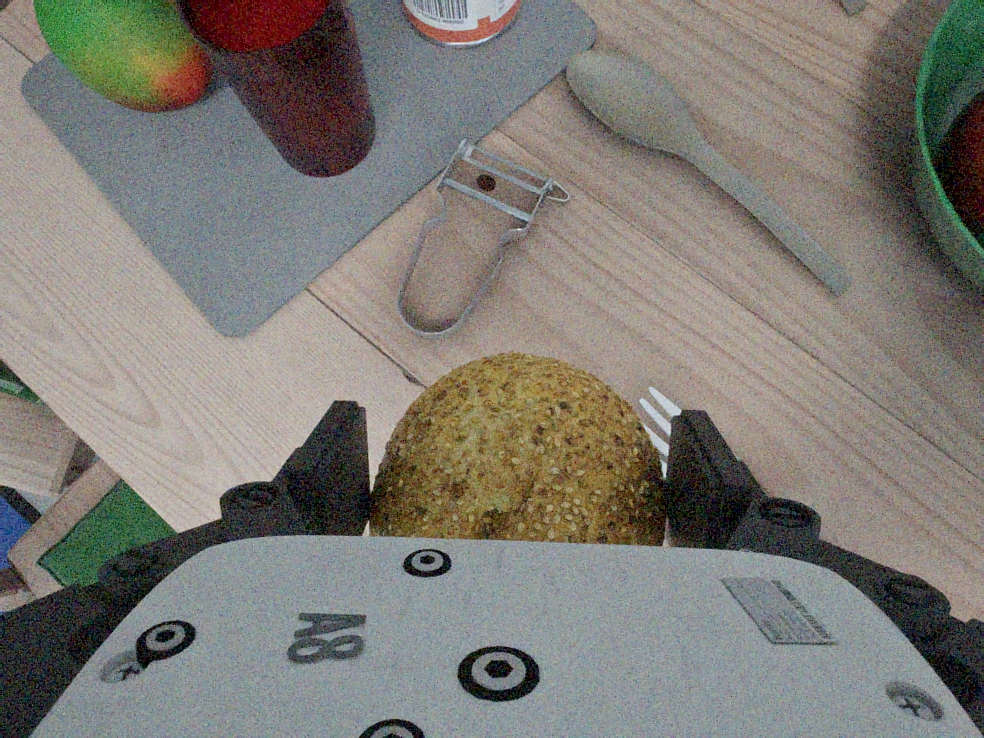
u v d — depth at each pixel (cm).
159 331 38.1
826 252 37.3
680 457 15.4
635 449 15.6
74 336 38.3
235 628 7.8
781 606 8.3
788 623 8.0
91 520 62.1
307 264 38.2
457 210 38.9
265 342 37.7
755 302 36.8
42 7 33.3
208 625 7.9
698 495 13.8
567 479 14.8
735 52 40.3
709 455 13.8
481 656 7.2
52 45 34.7
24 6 43.6
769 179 38.4
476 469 15.1
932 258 36.9
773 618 8.1
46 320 38.6
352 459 15.4
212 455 36.4
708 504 13.0
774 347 36.2
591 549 9.8
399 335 37.4
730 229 37.8
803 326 36.4
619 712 6.5
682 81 40.0
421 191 39.2
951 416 35.0
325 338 37.5
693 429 15.1
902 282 36.7
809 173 38.4
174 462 36.4
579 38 40.6
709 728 6.3
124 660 7.6
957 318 36.1
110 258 39.3
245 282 38.1
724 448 14.1
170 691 6.9
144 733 6.4
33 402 84.9
